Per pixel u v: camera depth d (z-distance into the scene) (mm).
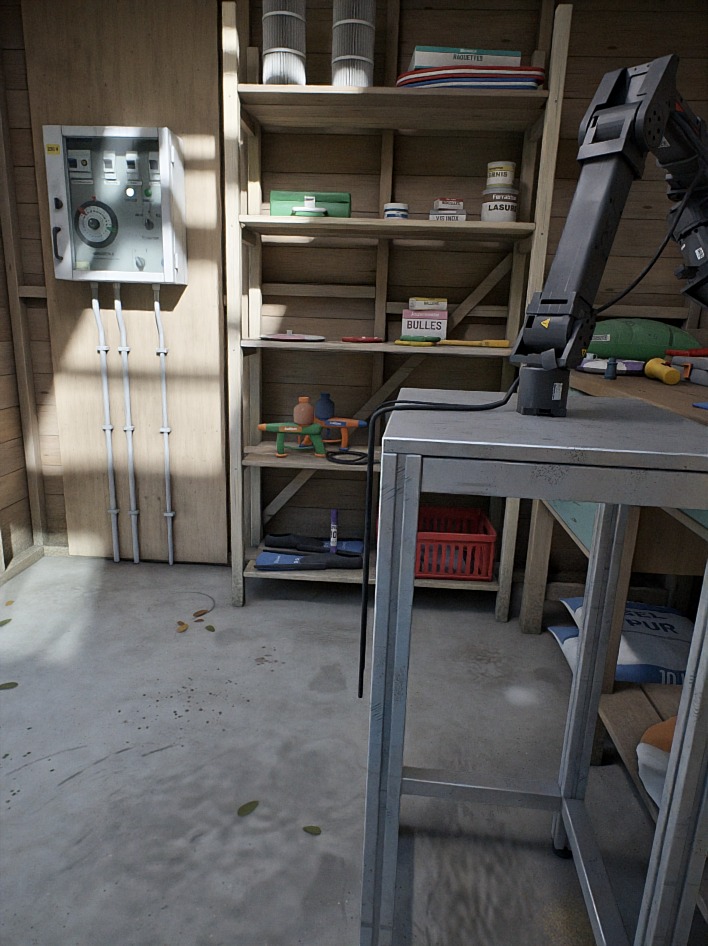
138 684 1675
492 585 2062
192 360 2247
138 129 1919
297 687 1686
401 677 670
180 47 1996
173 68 2012
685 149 859
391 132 2035
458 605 2199
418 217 2139
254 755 1423
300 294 2183
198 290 2184
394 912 1060
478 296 2137
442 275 2182
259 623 2024
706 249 921
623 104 797
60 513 2502
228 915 1045
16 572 2312
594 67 1994
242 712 1573
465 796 1170
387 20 1956
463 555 2281
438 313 2048
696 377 1415
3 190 2157
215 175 2085
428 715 1587
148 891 1083
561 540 2398
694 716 645
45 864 1128
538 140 2015
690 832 684
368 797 713
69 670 1728
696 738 647
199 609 2104
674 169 917
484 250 2153
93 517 2426
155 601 2150
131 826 1217
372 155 2099
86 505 2415
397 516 633
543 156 1727
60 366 2283
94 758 1396
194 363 2249
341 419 2171
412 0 1979
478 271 2171
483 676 1768
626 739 1229
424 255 2169
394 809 713
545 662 1852
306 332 2260
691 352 1679
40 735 1464
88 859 1141
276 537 2313
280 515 2445
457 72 1703
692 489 587
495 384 2265
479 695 1678
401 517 632
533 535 1933
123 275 2032
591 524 1387
